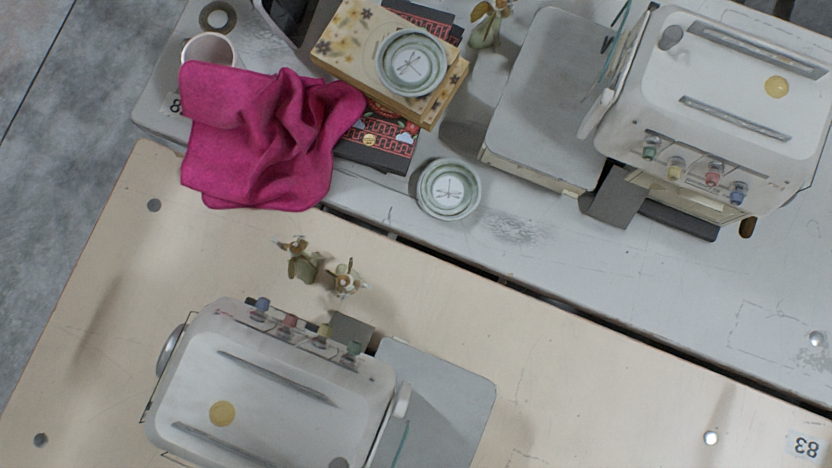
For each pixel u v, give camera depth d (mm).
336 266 1113
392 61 1015
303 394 812
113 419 1076
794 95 877
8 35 1987
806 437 1074
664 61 883
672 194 1050
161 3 2004
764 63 883
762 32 1186
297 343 860
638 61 896
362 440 806
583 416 1079
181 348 829
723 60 884
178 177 1138
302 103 1111
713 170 899
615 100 904
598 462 1068
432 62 1014
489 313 1104
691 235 1129
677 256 1124
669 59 884
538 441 1072
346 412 808
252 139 1106
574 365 1091
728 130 869
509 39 1183
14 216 1904
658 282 1117
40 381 1085
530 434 1074
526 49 1069
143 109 1161
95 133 1942
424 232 1129
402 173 1102
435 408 978
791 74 881
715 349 1100
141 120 1158
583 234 1129
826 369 1096
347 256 1118
